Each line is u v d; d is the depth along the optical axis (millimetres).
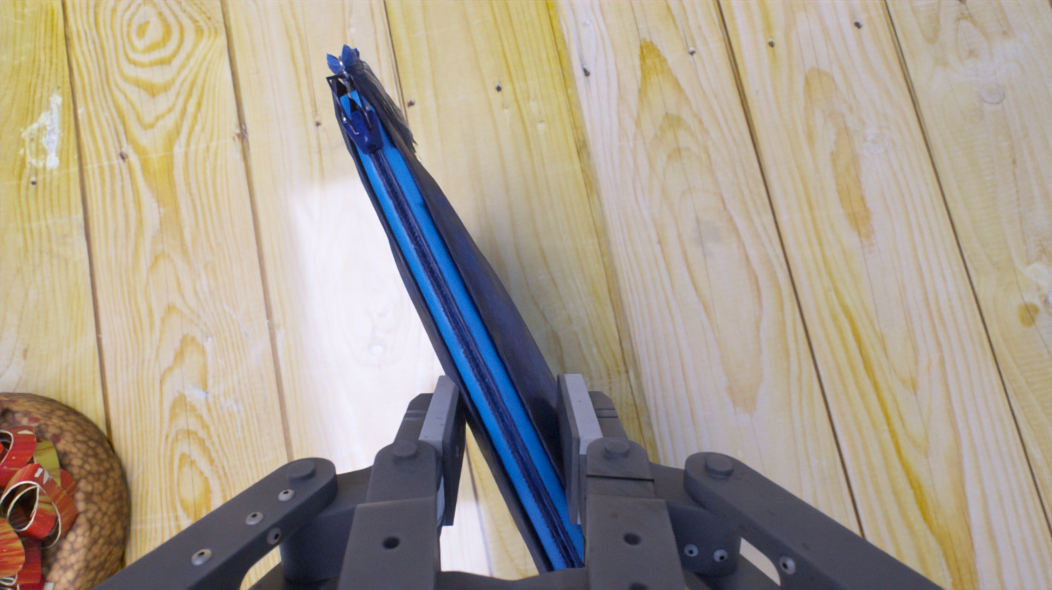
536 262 318
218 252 322
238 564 77
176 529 302
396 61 335
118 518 294
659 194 321
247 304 317
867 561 74
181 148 330
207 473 306
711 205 320
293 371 312
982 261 313
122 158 330
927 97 326
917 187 319
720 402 306
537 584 73
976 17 331
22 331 318
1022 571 292
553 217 321
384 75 334
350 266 319
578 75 331
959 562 293
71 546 270
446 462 110
